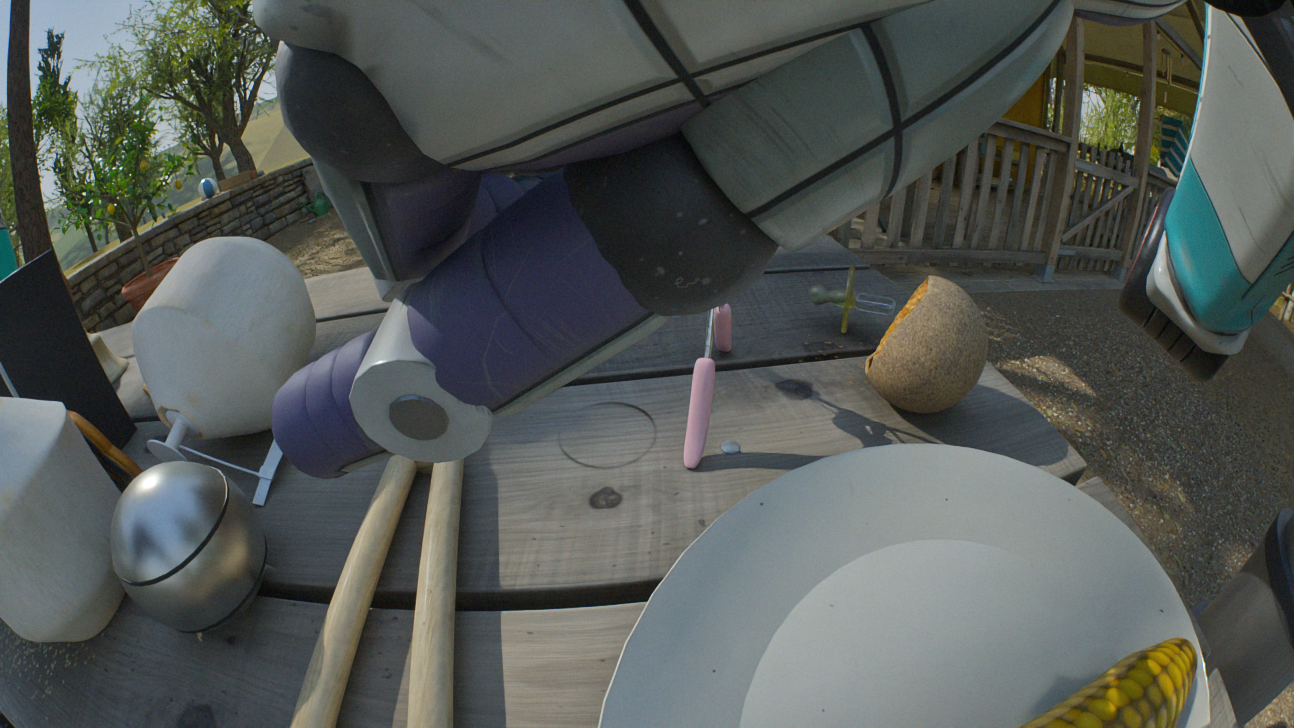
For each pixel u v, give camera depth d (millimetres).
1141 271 143
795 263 416
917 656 118
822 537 162
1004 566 135
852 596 144
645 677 120
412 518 202
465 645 149
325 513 206
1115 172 1596
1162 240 105
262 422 241
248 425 232
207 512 132
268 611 157
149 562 108
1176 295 98
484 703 130
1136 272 147
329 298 455
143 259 2314
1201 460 706
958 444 202
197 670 126
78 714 84
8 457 89
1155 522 653
